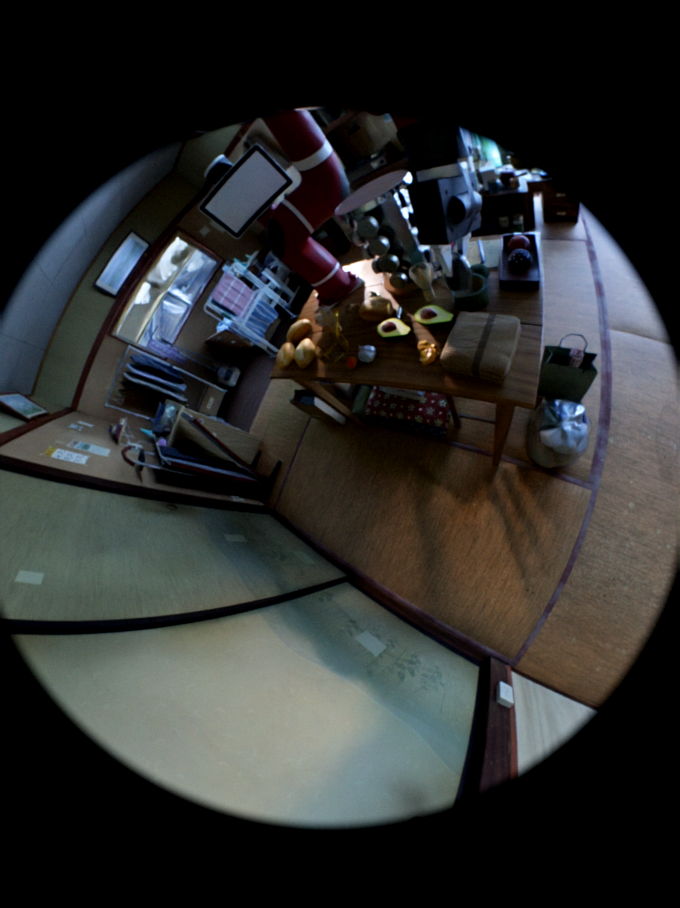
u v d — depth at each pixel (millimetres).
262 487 1731
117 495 849
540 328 306
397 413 1073
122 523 694
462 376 403
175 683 309
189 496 1251
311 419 1691
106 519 652
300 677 471
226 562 837
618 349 526
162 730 199
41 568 298
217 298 1576
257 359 2604
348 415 1220
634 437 478
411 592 975
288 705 372
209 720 265
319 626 722
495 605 730
